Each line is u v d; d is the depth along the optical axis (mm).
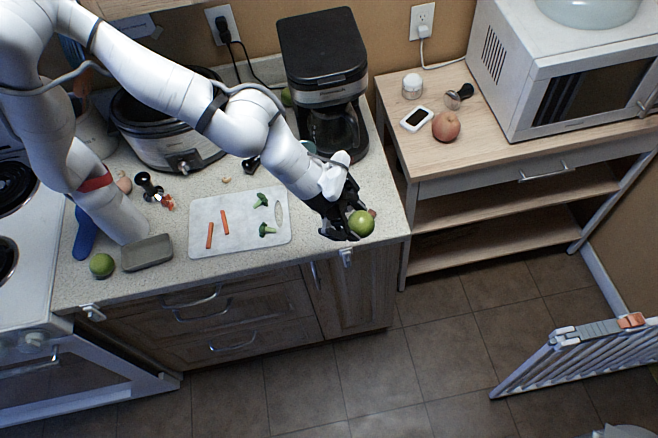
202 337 1504
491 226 1921
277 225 1137
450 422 1693
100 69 628
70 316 1160
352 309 1555
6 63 546
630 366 1689
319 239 1105
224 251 1102
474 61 1372
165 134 1112
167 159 1177
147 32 1199
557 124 1222
